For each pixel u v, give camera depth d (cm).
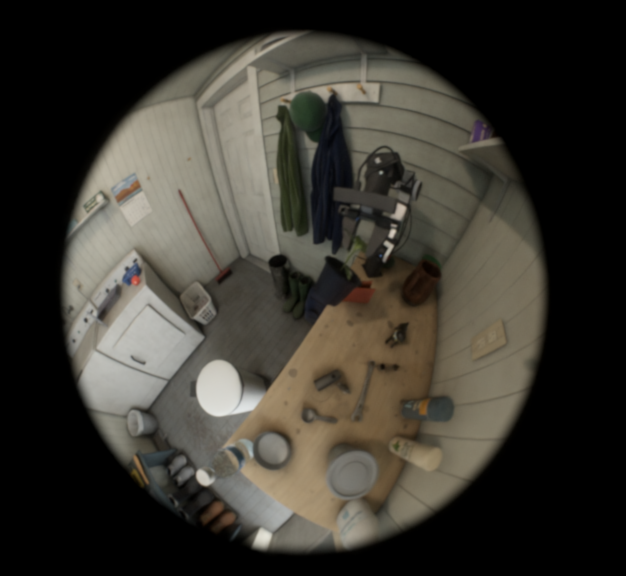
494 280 19.6
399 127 31.5
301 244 121.5
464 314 30.8
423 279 42.2
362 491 13.1
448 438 14.4
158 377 88.5
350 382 37.7
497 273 18.6
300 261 137.0
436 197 41.4
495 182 16.0
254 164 99.9
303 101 33.0
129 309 56.3
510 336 10.7
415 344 42.5
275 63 20.1
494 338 15.1
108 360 40.4
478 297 25.7
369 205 21.2
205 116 65.5
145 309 66.8
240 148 92.4
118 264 62.9
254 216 151.7
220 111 66.2
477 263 29.0
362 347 44.1
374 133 39.7
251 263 209.3
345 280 30.2
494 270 20.0
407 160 39.7
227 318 152.9
